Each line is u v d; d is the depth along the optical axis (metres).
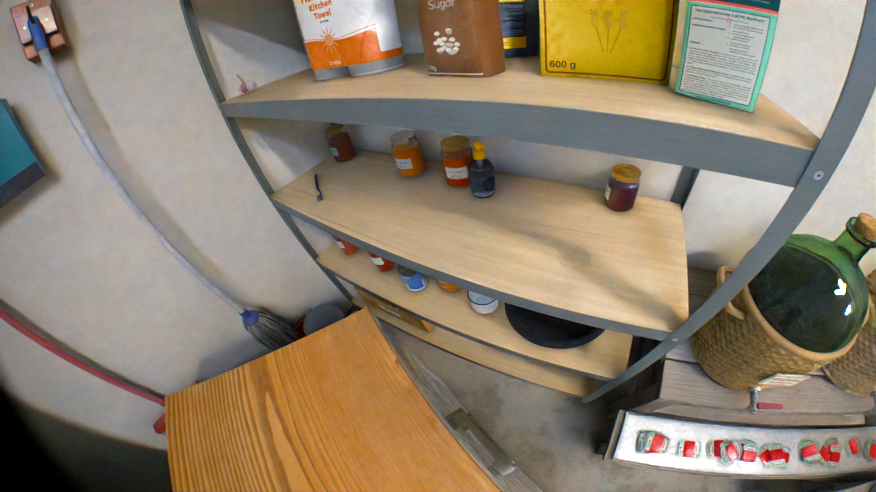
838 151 0.134
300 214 0.746
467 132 0.302
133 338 0.406
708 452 0.423
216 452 0.230
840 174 0.376
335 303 1.250
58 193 0.254
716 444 0.435
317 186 0.834
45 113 0.202
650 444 0.496
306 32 0.455
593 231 0.594
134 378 0.369
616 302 0.437
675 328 0.371
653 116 0.210
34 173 0.178
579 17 0.279
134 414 0.318
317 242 1.119
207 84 0.597
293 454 0.271
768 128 0.183
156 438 0.347
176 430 0.236
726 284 0.265
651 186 0.654
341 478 0.249
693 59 0.226
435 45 0.351
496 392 0.949
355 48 0.445
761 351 0.313
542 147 0.730
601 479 0.575
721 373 0.402
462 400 0.925
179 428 0.243
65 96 0.211
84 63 0.264
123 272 0.415
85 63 0.266
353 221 0.688
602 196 0.695
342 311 1.084
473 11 0.299
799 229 0.498
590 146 0.251
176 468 0.168
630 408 0.616
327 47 0.465
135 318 0.427
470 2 0.292
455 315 0.818
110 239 0.387
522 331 0.677
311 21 0.435
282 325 0.848
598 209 0.654
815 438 0.298
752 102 0.208
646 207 0.640
